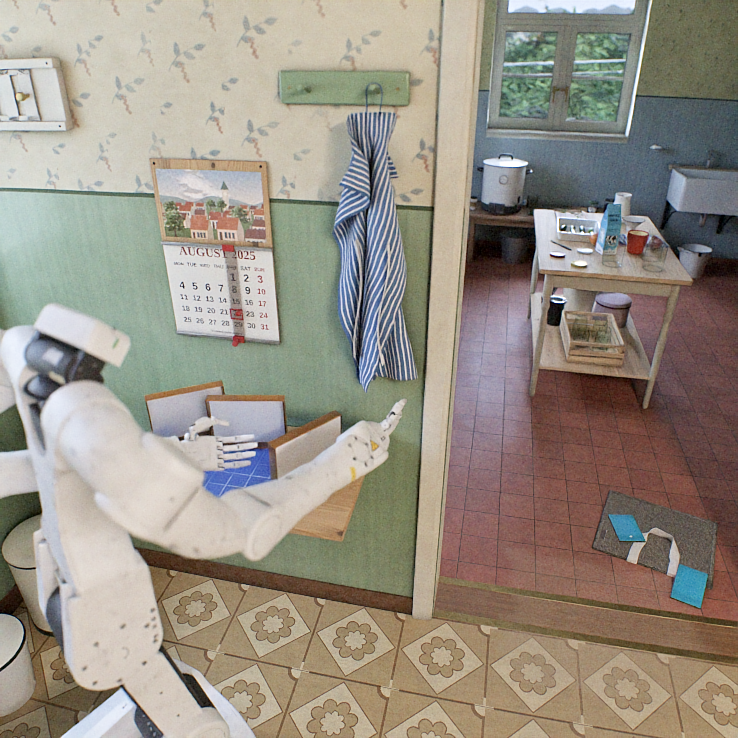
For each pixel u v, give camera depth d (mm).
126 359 1860
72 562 901
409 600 2103
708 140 4906
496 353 3885
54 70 1438
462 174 1366
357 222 1405
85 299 1783
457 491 2722
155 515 713
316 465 1123
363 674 1937
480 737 1754
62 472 823
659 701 1840
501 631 2077
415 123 1346
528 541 2450
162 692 1150
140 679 1095
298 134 1414
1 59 1477
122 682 1021
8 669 1712
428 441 1740
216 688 1891
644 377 3225
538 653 1999
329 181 1453
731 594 2197
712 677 1906
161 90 1432
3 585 2077
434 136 1351
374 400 1733
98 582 913
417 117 1339
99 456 703
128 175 1559
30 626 2082
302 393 1776
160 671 1122
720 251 5306
